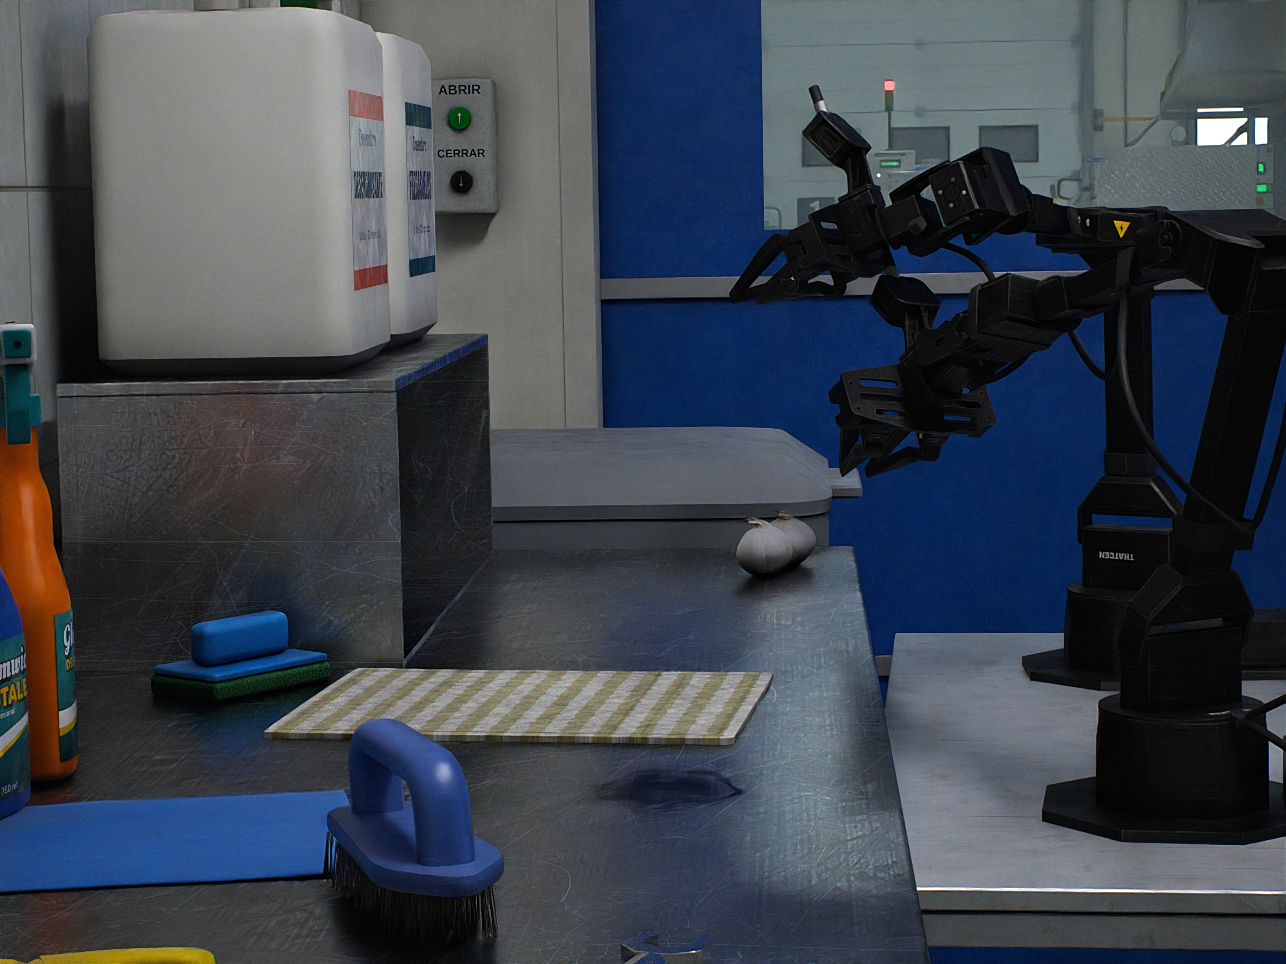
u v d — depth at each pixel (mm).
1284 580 3721
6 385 1594
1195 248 1937
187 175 2000
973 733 2377
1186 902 1839
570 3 3523
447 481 2581
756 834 1458
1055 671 2620
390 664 1986
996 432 3721
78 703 1875
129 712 1838
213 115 1994
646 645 2069
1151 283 2046
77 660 1999
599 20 3685
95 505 1986
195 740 1739
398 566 1979
